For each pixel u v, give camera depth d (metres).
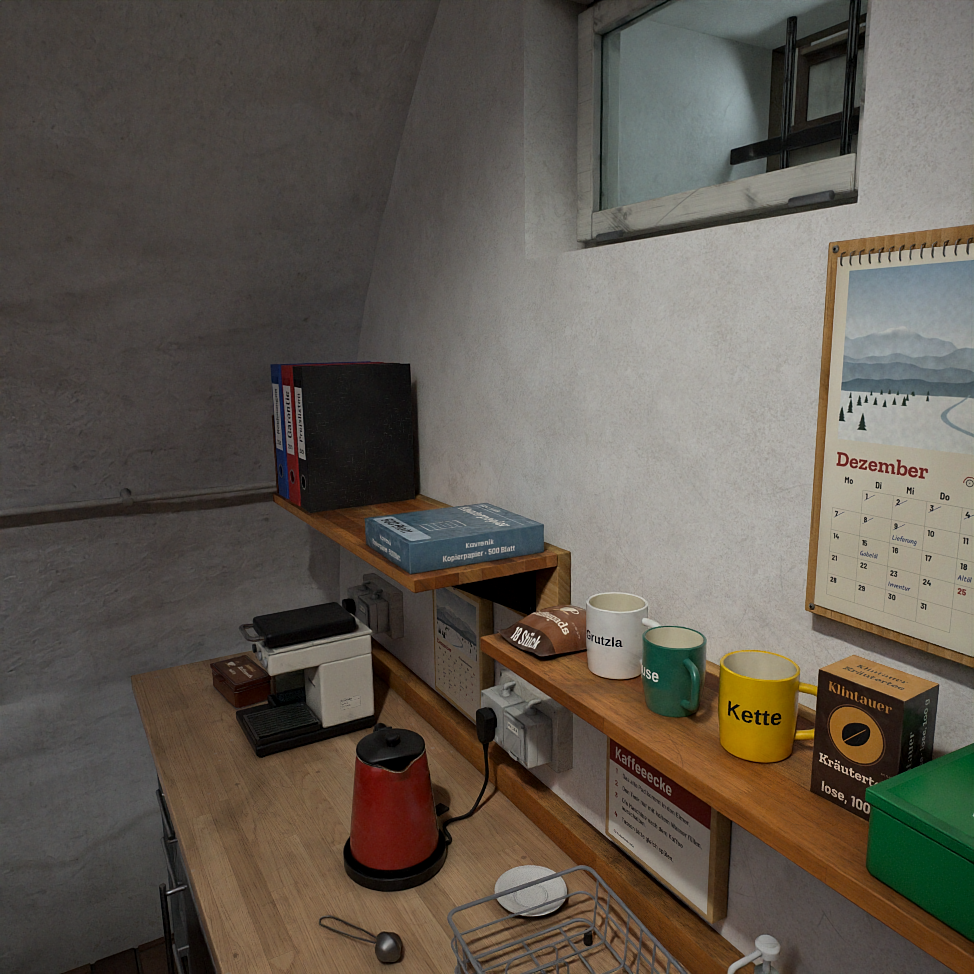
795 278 0.903
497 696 1.493
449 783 1.619
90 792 2.261
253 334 1.965
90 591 2.108
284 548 2.355
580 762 1.402
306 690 1.877
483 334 1.535
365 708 1.832
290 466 1.776
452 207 1.587
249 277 1.855
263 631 1.713
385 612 2.042
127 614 2.183
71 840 2.247
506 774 1.554
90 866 2.282
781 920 1.029
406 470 1.786
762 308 0.948
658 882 1.238
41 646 2.103
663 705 0.928
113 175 1.572
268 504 2.270
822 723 0.754
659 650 0.914
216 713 1.938
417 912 1.258
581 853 1.347
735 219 1.132
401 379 1.744
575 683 1.024
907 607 0.793
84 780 2.247
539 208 1.379
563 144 1.383
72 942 2.299
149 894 2.388
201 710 1.955
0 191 1.508
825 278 0.870
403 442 1.771
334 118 1.655
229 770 1.681
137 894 2.370
